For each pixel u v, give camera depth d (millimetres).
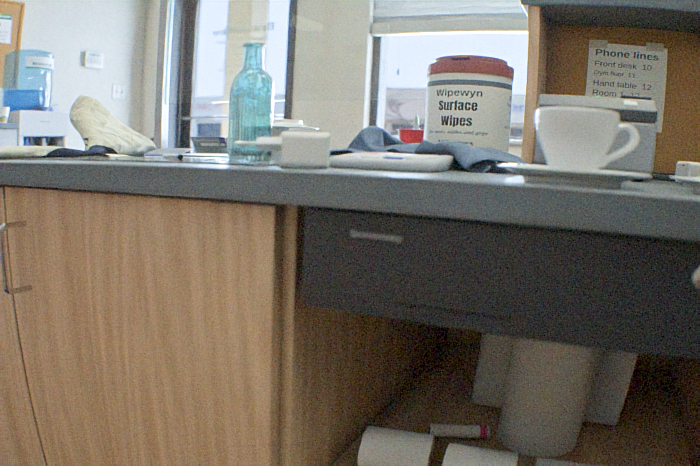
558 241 376
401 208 402
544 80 923
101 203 561
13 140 2419
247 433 535
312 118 3183
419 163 504
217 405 545
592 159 395
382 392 784
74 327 621
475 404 826
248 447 539
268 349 503
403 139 1231
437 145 627
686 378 801
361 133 759
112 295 580
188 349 546
